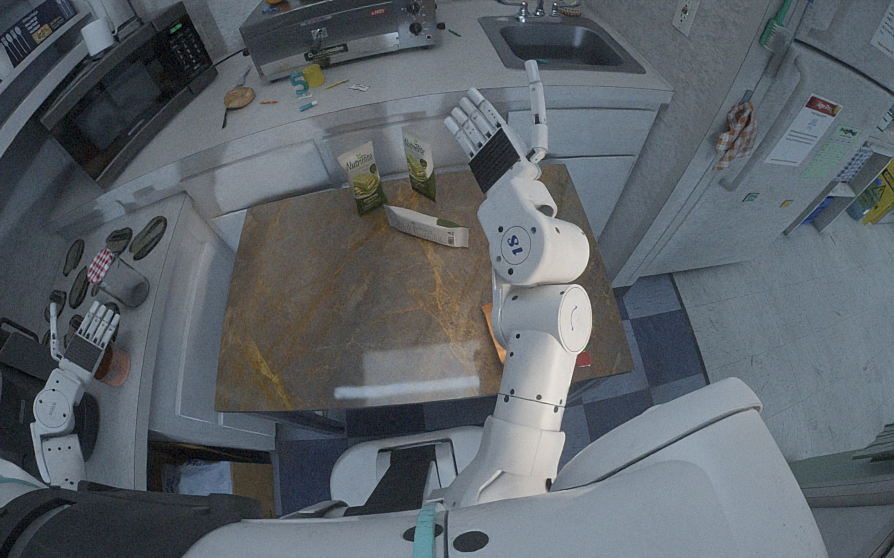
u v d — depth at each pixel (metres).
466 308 0.688
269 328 0.699
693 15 0.506
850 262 1.382
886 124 0.673
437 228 0.696
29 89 0.520
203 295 0.890
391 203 0.817
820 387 1.113
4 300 0.542
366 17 0.672
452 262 0.734
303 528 0.080
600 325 0.651
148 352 0.626
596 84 0.686
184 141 0.730
